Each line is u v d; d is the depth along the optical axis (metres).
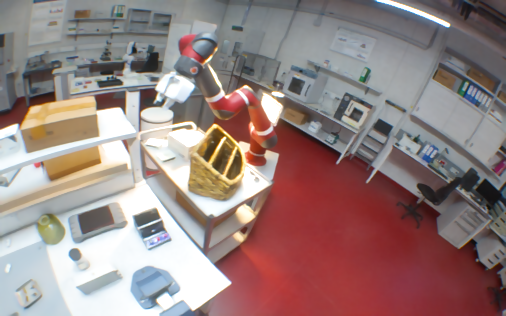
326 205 2.492
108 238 0.545
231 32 4.331
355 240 2.081
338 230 2.157
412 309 1.336
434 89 2.413
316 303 1.335
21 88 1.957
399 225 2.540
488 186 2.124
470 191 2.514
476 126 2.100
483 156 2.101
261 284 1.392
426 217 2.955
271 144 1.282
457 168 2.642
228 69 4.767
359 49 3.235
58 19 1.830
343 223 2.282
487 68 1.791
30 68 1.767
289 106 4.555
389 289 1.552
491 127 1.897
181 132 1.178
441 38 2.177
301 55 4.030
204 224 1.151
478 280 1.722
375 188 3.273
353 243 2.033
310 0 3.378
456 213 2.407
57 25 1.905
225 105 0.911
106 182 0.648
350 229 2.221
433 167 2.613
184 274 0.556
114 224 0.570
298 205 2.344
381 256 1.943
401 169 3.444
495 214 1.976
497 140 1.861
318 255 1.787
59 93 1.856
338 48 3.481
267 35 4.355
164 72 3.017
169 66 2.833
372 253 1.958
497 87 1.648
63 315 0.245
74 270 0.387
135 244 0.576
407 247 2.163
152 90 4.143
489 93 1.772
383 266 1.816
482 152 2.103
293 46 4.063
